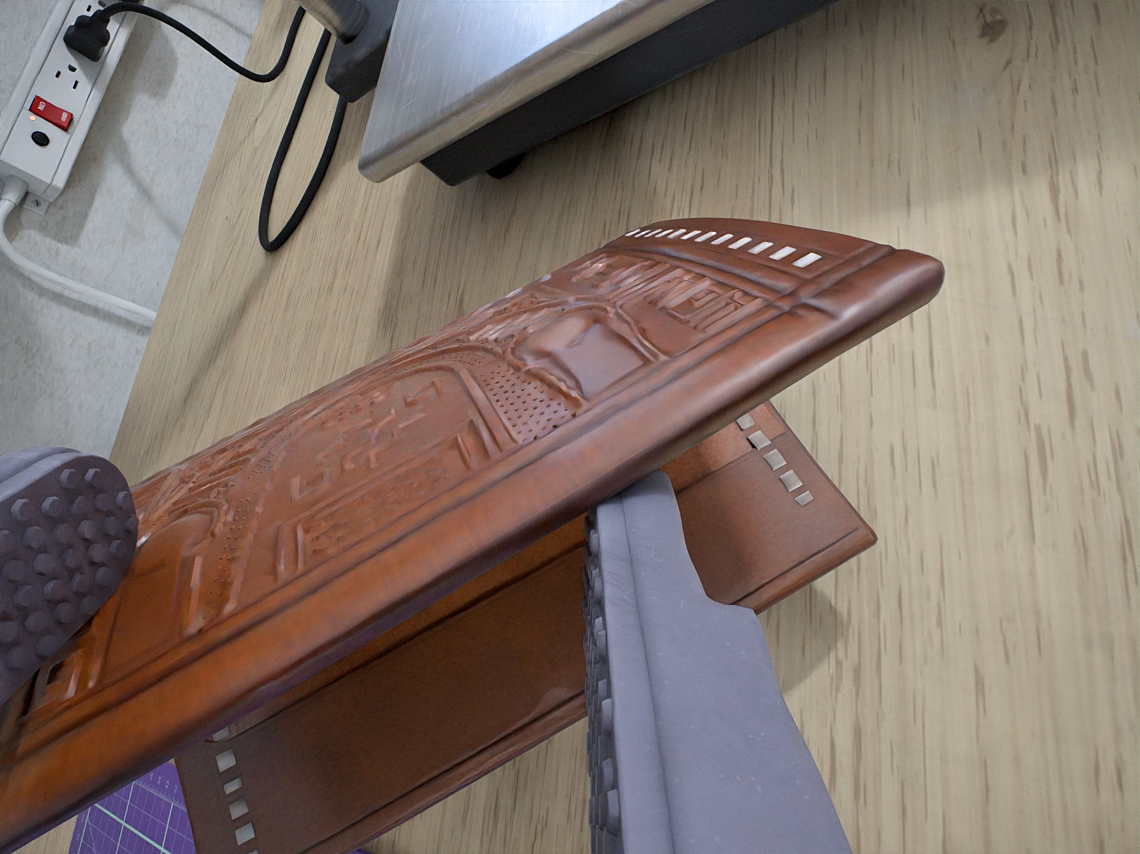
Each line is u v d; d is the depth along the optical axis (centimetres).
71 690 8.1
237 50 65.6
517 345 11.1
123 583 9.6
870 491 15.3
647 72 21.6
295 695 13.3
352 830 12.0
